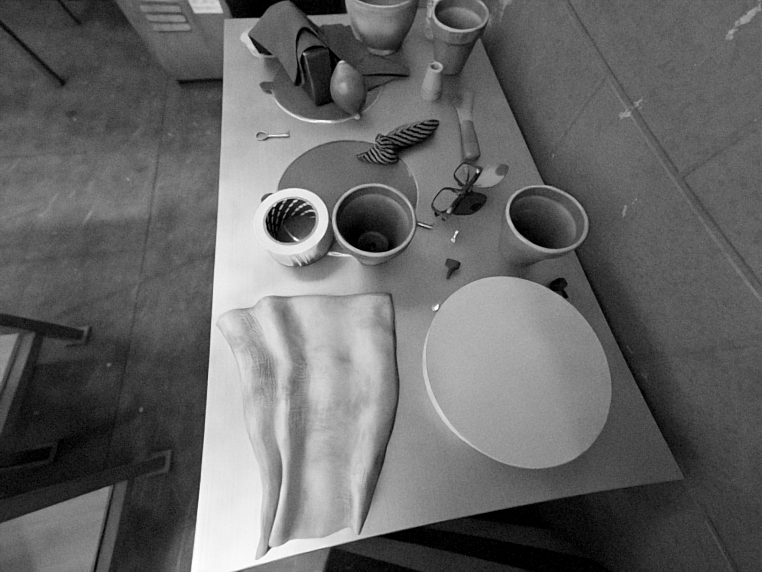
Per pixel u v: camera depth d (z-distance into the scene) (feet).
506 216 1.372
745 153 1.058
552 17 1.806
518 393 1.237
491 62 2.518
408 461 1.273
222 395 1.355
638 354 1.537
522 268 1.629
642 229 1.418
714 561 1.389
